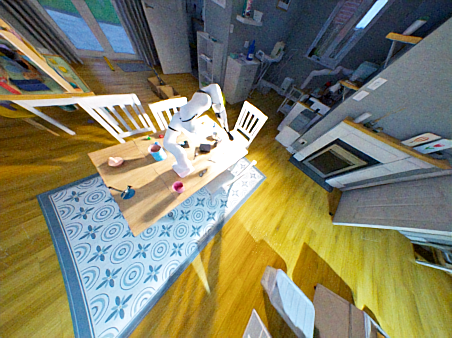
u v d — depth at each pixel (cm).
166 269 108.6
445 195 121.0
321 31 293.7
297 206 174.1
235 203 155.6
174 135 65.2
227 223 140.2
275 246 138.1
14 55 146.8
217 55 224.4
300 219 163.8
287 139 233.4
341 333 93.2
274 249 136.2
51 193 123.1
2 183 122.0
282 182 193.0
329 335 96.2
